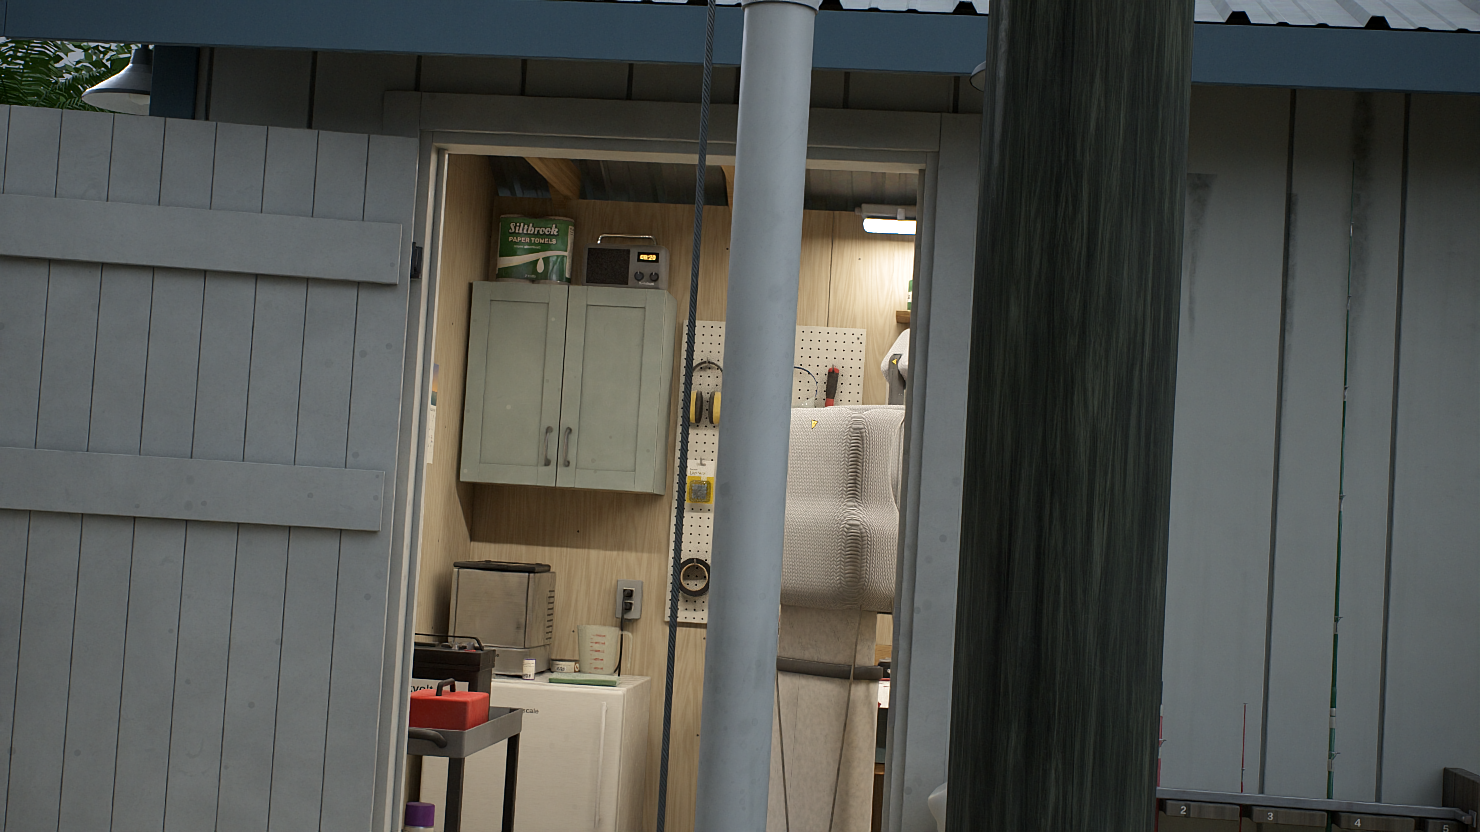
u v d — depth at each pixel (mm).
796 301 2092
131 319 3769
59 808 3715
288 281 3804
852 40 3547
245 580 3769
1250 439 3735
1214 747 3707
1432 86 3447
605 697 5691
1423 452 3704
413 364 3893
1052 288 2072
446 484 6040
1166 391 2102
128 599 3748
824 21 3553
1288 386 3734
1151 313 2084
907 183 6297
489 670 5097
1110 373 2061
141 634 3743
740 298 2073
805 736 4844
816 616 4875
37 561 3729
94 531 3743
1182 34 2120
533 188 6525
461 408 6176
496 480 6117
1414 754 3673
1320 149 3755
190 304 3782
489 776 5708
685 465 2176
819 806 4791
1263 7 3645
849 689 4732
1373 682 3687
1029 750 2051
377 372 3814
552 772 5692
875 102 3839
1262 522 3723
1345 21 3517
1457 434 3700
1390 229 3734
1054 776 2037
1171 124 2104
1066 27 2090
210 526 3766
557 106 3881
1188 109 2144
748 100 2088
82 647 3731
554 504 6381
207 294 3786
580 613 6352
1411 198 3734
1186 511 3738
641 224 6409
